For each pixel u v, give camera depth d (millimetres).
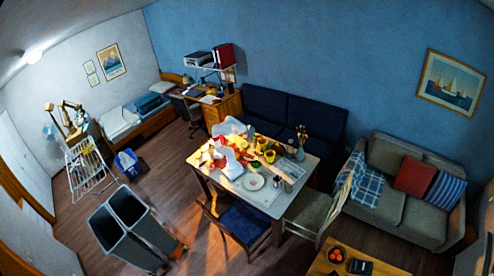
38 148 2574
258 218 1706
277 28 2082
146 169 2999
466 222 1331
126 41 3576
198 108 3384
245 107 3095
